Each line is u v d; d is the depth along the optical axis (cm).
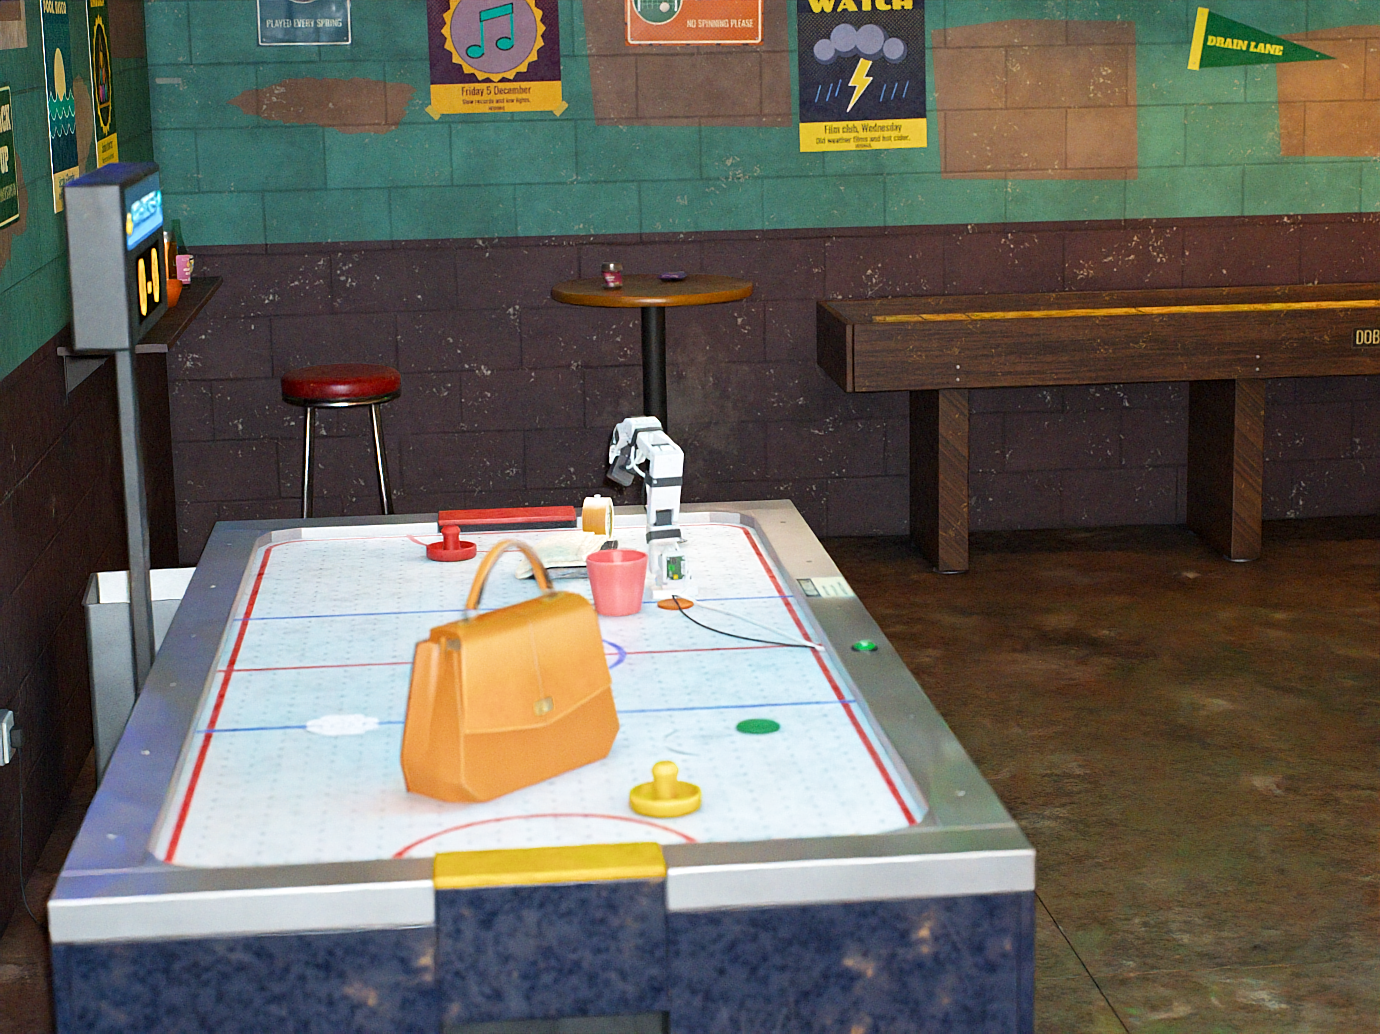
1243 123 830.9
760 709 363.6
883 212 825.0
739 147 816.0
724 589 438.0
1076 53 820.7
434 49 800.0
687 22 806.1
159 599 577.9
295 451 821.7
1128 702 642.5
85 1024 287.9
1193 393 830.7
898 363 767.3
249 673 388.9
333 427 821.4
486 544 478.3
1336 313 777.9
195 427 816.9
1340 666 672.5
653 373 769.0
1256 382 786.1
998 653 692.7
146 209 377.6
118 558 681.6
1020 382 772.4
